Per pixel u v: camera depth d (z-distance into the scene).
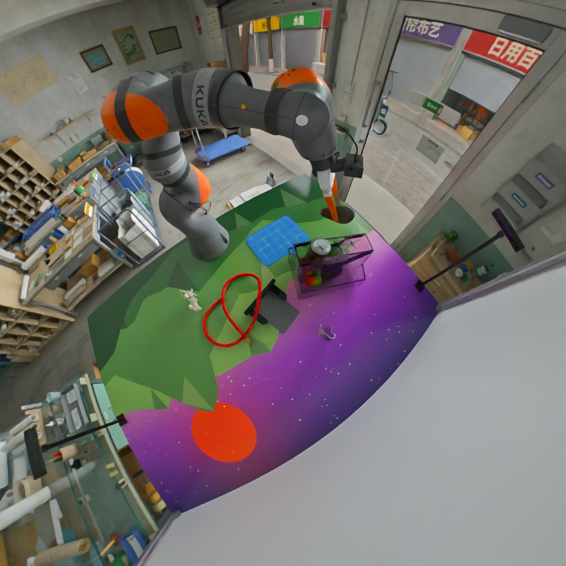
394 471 0.250
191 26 1.489
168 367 0.713
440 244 1.057
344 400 0.671
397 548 0.104
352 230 1.016
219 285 0.880
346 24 0.593
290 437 0.607
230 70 0.196
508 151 0.463
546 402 0.116
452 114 0.598
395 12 0.393
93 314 0.790
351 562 0.112
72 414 0.575
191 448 0.559
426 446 0.253
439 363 0.487
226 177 2.514
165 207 0.575
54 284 1.112
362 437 0.453
